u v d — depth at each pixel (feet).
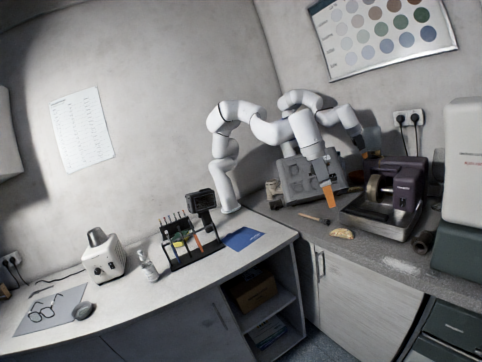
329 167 2.771
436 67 1.557
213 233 2.934
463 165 0.761
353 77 2.785
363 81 2.657
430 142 2.023
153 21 2.963
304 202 3.010
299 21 3.150
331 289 2.312
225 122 2.680
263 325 3.240
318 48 3.113
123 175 3.127
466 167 0.743
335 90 3.215
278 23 3.613
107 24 2.569
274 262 3.047
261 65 4.167
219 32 3.610
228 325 2.059
